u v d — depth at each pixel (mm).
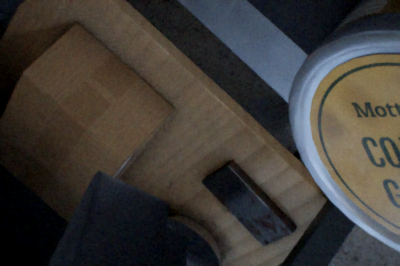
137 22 1263
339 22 375
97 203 58
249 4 401
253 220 1365
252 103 1797
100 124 1268
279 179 1298
